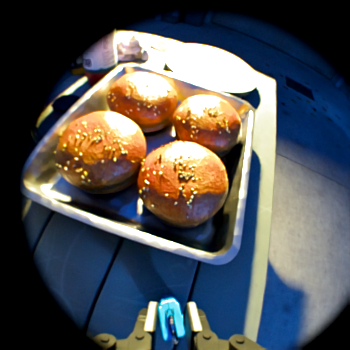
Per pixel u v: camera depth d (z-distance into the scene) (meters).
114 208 0.182
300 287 0.815
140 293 0.154
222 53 0.396
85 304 0.136
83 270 0.149
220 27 2.541
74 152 0.146
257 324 0.164
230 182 0.218
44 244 0.148
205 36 2.092
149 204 0.157
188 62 0.349
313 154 1.365
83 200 0.177
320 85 2.355
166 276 0.167
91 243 0.162
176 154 0.170
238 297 0.173
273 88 0.416
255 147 0.286
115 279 0.154
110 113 0.176
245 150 0.221
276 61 2.280
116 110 0.201
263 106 0.357
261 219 0.224
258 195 0.241
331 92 2.378
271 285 0.788
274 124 0.334
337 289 0.854
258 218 0.224
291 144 1.342
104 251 0.162
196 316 0.105
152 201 0.155
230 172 0.232
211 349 0.074
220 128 0.209
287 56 2.634
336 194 1.215
